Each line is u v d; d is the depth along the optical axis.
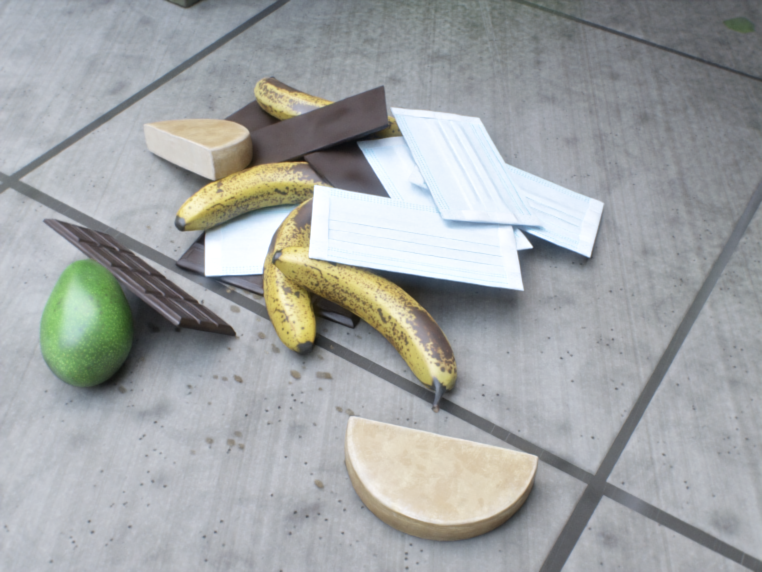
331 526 0.635
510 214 0.809
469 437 0.691
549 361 0.746
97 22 1.084
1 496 0.642
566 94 1.016
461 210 0.795
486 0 1.157
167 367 0.727
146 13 1.103
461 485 0.629
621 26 1.123
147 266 0.785
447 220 0.794
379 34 1.090
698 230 0.865
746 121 0.993
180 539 0.624
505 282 0.747
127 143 0.926
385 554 0.622
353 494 0.653
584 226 0.838
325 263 0.722
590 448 0.688
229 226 0.830
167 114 0.963
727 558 0.631
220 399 0.707
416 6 1.140
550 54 1.073
